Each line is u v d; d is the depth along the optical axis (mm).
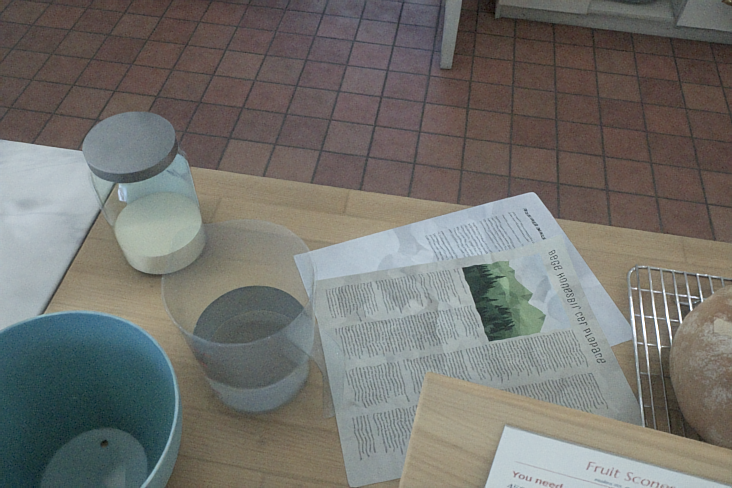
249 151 2063
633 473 360
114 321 505
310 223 721
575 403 597
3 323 630
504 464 378
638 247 715
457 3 2137
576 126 2187
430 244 707
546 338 638
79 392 551
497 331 641
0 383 510
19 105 2162
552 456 367
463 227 723
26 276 665
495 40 2478
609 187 2015
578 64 2401
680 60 2437
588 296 671
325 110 2196
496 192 1987
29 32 2414
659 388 610
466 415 371
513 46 2458
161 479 443
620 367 621
